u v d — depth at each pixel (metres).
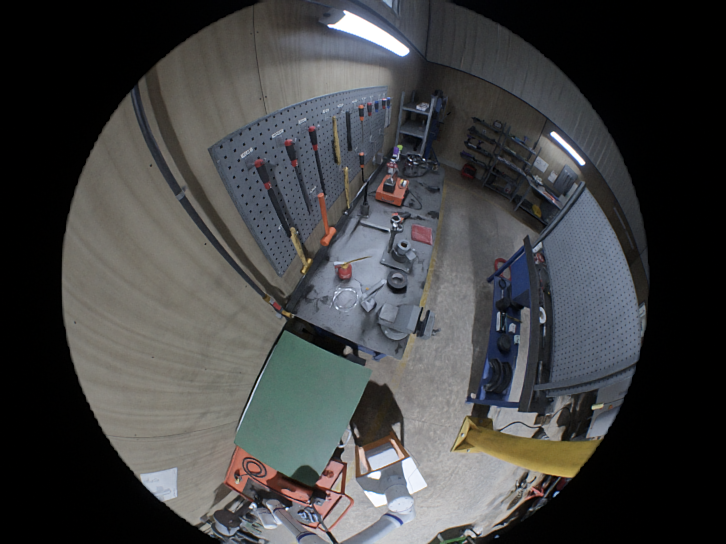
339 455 1.354
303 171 0.740
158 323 0.317
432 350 1.894
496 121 2.052
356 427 1.520
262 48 0.170
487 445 0.957
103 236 0.101
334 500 0.640
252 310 0.802
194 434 0.433
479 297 2.180
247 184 0.490
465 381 1.703
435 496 0.961
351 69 0.568
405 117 2.128
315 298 1.208
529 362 0.941
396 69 0.985
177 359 0.397
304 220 0.939
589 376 0.292
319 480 1.054
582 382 0.331
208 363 0.562
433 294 2.202
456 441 1.341
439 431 1.449
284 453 0.731
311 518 0.490
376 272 1.299
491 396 1.426
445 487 1.021
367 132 1.160
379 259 1.348
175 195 0.255
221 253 0.472
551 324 1.072
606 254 0.347
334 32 0.265
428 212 1.597
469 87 1.783
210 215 0.422
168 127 0.152
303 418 0.858
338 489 1.112
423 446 1.377
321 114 0.619
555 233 0.996
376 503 0.628
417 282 1.268
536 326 1.021
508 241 2.680
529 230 2.902
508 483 0.743
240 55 0.145
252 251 0.678
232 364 0.730
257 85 0.287
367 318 1.153
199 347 0.505
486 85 1.514
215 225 0.456
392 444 1.311
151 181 0.191
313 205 0.960
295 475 0.653
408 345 1.927
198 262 0.437
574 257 0.721
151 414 0.225
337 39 0.318
